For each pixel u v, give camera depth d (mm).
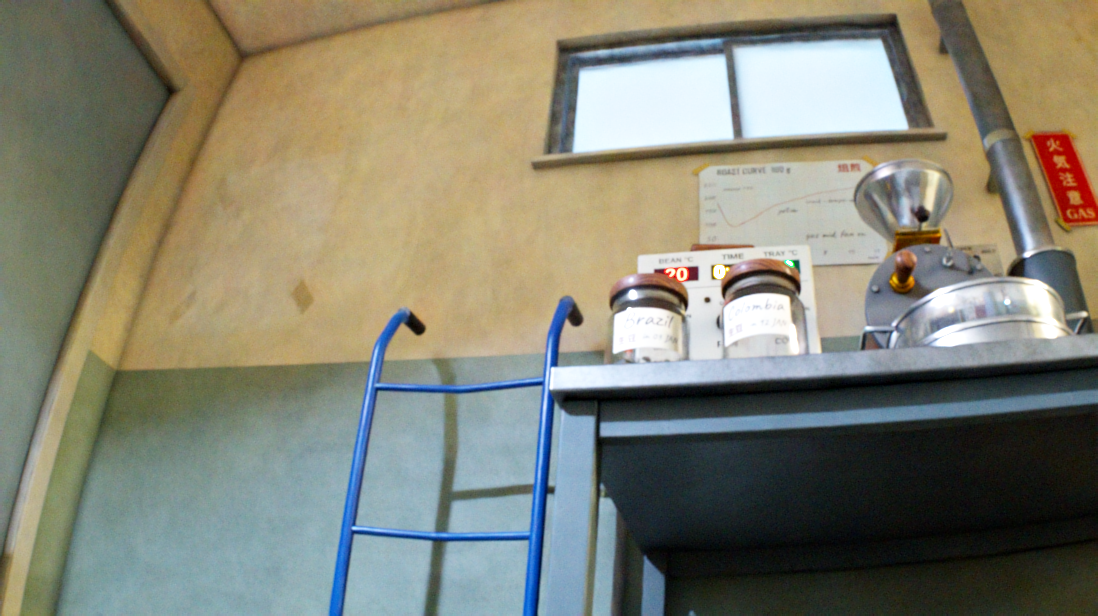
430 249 1978
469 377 1758
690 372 839
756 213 1803
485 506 1591
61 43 1834
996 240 1621
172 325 2072
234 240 2181
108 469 1866
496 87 2243
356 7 2511
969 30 1712
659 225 1854
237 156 2387
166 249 2247
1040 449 946
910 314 927
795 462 1005
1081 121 1726
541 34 2329
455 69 2333
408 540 1588
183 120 2378
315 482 1708
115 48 2065
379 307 1921
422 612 1499
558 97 2218
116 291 2062
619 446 988
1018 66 1865
